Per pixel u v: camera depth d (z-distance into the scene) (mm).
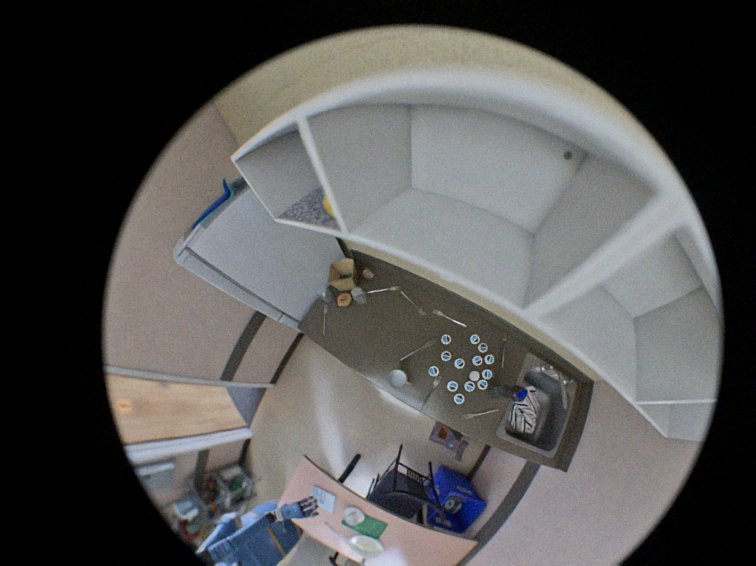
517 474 776
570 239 144
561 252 163
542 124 69
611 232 69
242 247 349
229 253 314
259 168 205
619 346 216
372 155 201
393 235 296
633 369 194
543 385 780
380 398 1550
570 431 600
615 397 428
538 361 738
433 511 786
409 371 741
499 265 272
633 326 233
